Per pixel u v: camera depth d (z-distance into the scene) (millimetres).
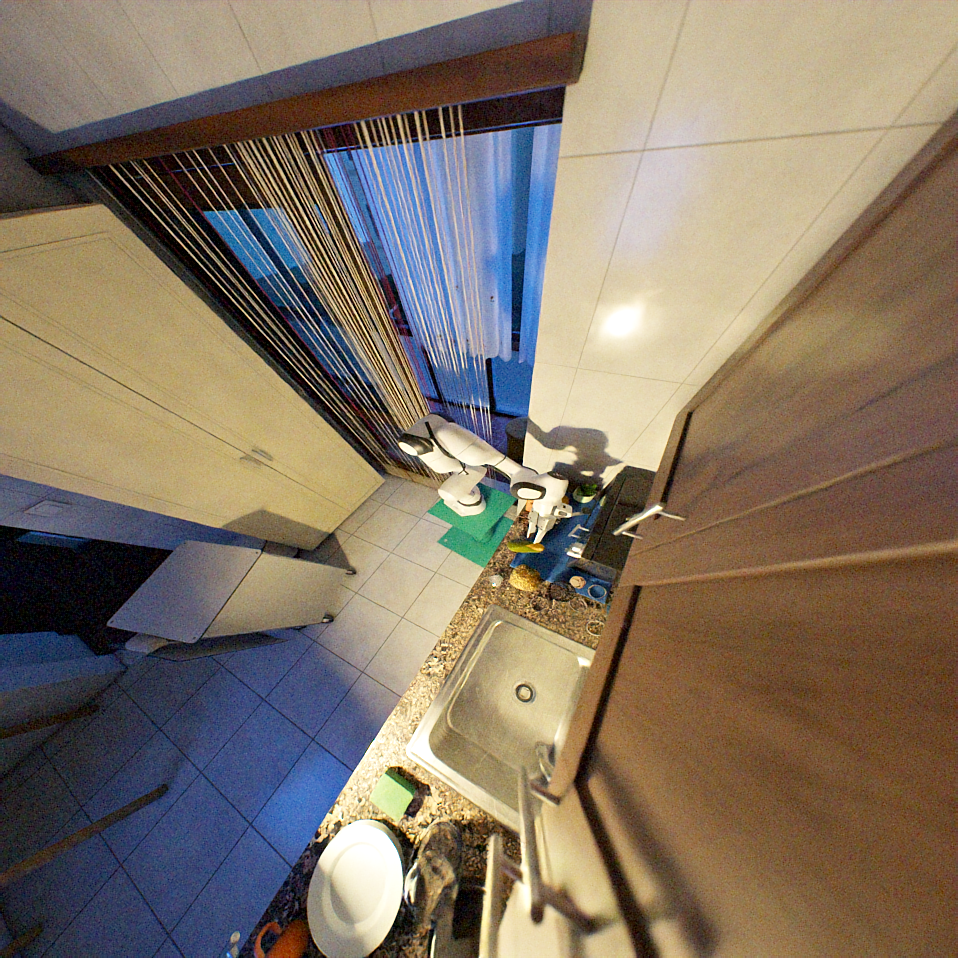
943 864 85
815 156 322
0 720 1297
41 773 1405
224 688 1571
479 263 1522
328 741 1393
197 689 1578
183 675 1628
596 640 868
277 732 1431
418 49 365
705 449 428
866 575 143
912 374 176
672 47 298
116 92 559
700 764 173
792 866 114
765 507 230
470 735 868
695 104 322
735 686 179
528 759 824
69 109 630
